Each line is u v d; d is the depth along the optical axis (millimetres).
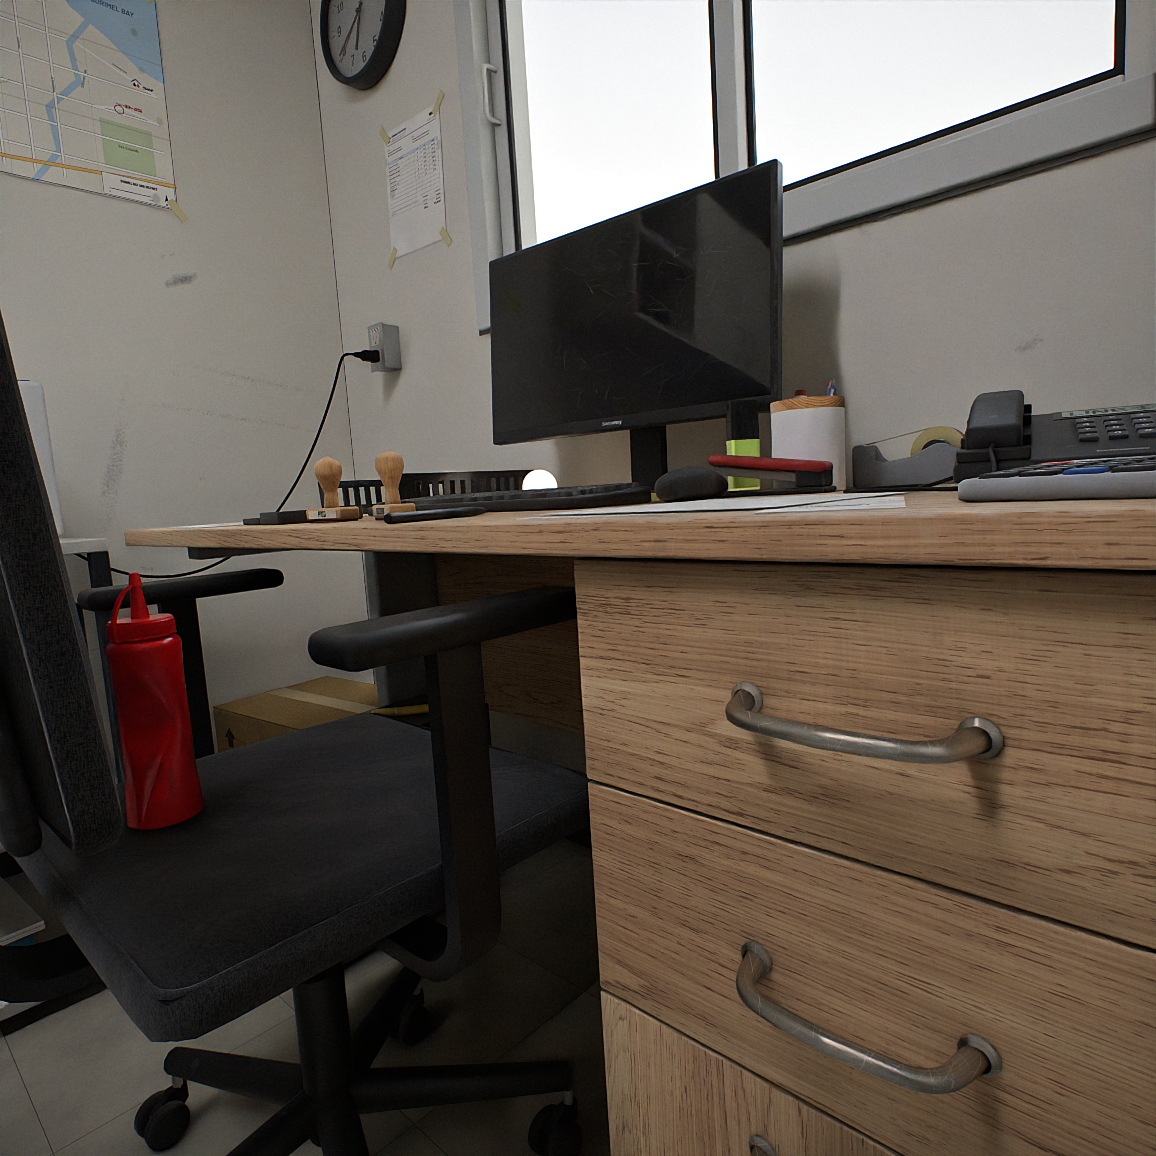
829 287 1066
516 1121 891
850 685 402
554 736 1593
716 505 559
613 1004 564
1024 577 338
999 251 916
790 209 1073
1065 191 863
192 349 1706
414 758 838
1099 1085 343
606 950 561
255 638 1835
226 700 1789
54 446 1521
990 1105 379
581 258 1154
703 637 464
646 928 530
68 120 1517
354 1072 797
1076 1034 347
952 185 928
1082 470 374
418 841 635
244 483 1803
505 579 1388
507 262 1259
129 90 1594
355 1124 744
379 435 1909
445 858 549
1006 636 346
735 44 1142
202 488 1733
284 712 1625
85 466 1562
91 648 1581
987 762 359
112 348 1590
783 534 396
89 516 1570
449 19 1537
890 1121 418
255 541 852
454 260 1621
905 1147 414
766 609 431
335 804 722
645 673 500
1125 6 851
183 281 1687
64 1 1505
